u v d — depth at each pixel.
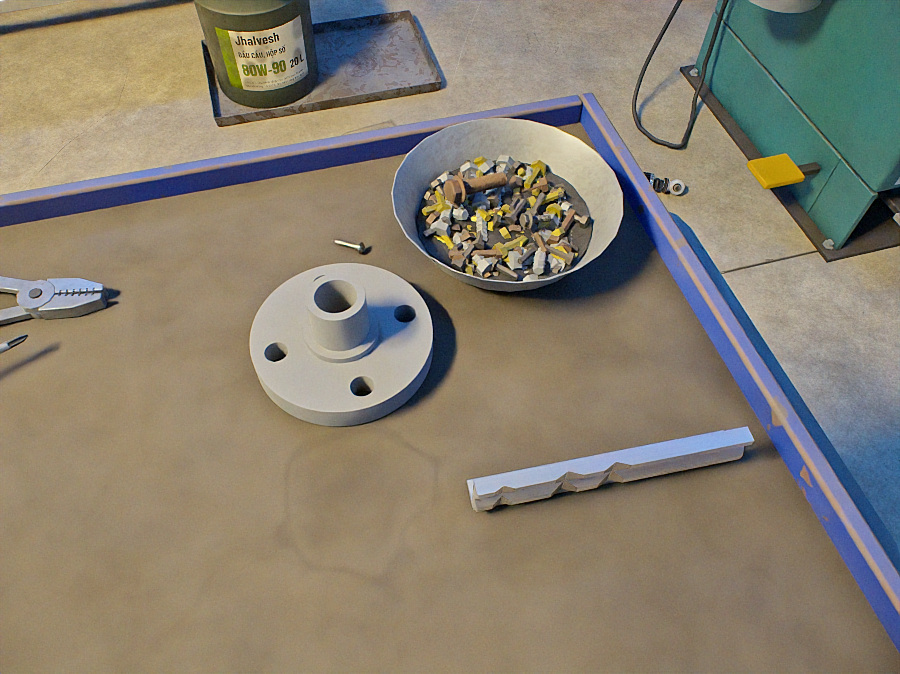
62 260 0.481
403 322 0.458
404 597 0.362
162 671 0.340
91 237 0.493
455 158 0.515
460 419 0.419
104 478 0.395
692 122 1.952
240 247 0.491
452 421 0.419
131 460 0.401
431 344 0.427
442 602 0.361
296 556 0.372
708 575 0.371
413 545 0.377
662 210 0.492
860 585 0.368
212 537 0.377
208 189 0.522
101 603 0.357
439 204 0.488
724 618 0.359
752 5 1.784
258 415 0.418
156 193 0.511
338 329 0.400
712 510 0.391
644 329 0.459
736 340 0.432
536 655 0.348
